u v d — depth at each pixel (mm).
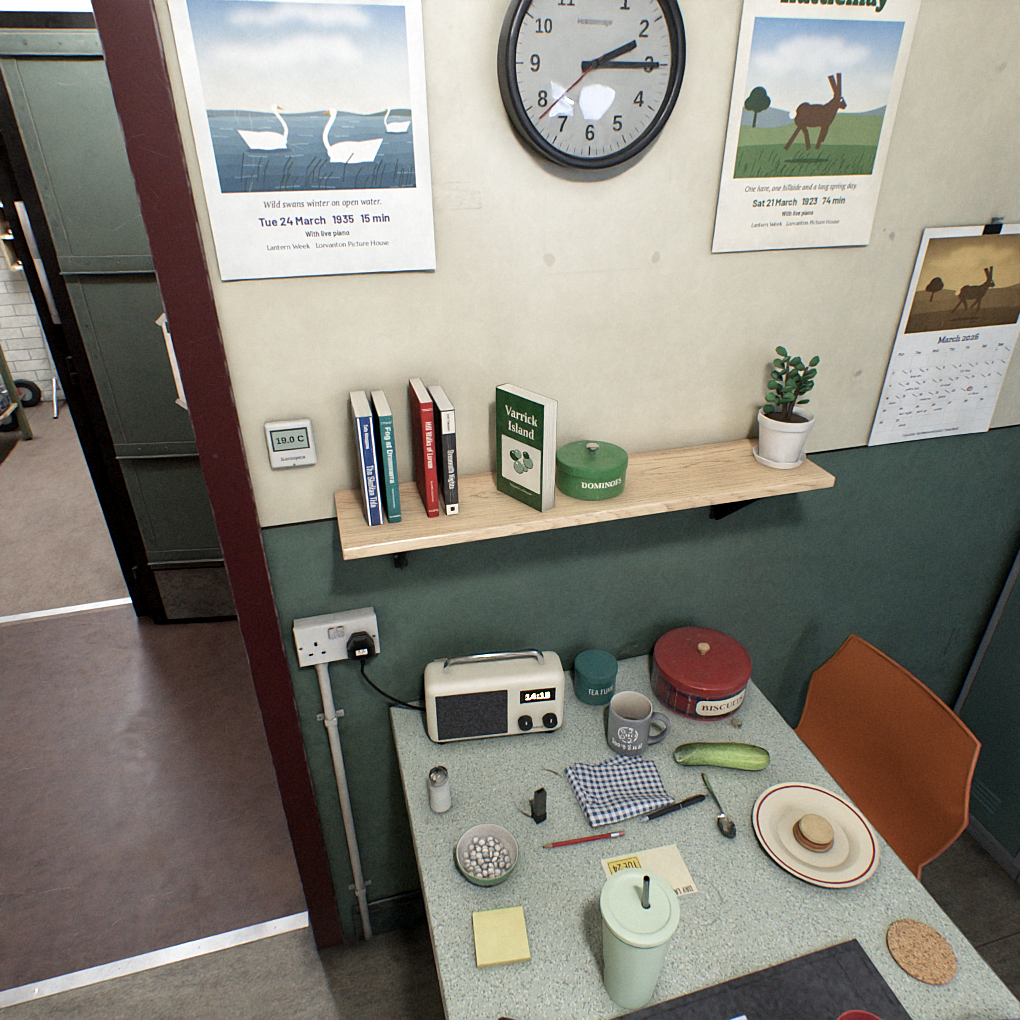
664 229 1137
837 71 1087
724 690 1367
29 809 2101
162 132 886
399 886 1737
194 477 2552
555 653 1361
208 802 2121
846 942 1031
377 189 988
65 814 2086
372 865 1672
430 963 1720
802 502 1501
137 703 2475
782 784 1255
